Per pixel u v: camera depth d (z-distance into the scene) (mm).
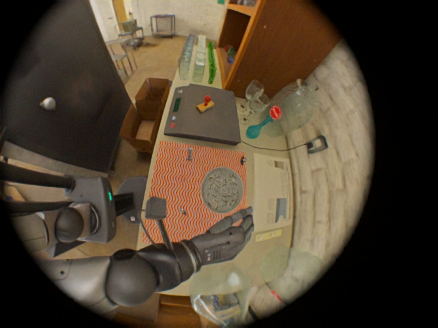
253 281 239
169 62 2293
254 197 403
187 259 101
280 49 295
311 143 347
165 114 552
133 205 911
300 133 471
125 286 50
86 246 810
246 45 339
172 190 413
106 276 53
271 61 364
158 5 2185
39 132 331
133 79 1988
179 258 99
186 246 121
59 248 384
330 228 167
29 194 852
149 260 89
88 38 464
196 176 440
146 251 98
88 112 731
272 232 341
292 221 354
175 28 3033
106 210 313
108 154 1111
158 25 2921
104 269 57
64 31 267
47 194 967
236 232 139
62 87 431
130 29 1922
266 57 356
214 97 534
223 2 1852
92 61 605
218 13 2300
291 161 520
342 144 206
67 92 482
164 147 481
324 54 194
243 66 439
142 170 1312
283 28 211
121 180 1239
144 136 1283
